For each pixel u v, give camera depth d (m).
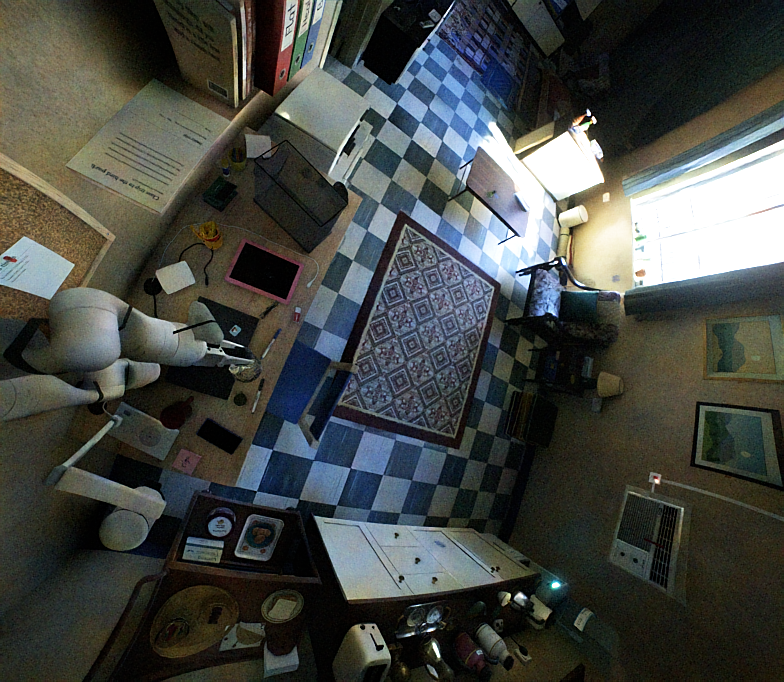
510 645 1.354
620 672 1.353
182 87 0.471
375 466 1.968
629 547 1.581
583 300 2.493
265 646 0.859
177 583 0.763
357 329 1.950
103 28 0.344
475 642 1.223
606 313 2.407
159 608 0.725
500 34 3.394
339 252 1.916
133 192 0.433
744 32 2.186
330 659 0.890
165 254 0.816
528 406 2.557
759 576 1.187
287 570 1.527
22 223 0.348
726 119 2.124
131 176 0.430
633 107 3.076
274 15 0.388
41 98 0.319
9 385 0.305
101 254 0.546
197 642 0.766
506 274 2.837
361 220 2.011
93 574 0.929
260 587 0.906
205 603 0.796
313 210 1.088
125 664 0.678
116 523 0.941
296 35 0.471
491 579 1.483
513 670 1.172
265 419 1.615
